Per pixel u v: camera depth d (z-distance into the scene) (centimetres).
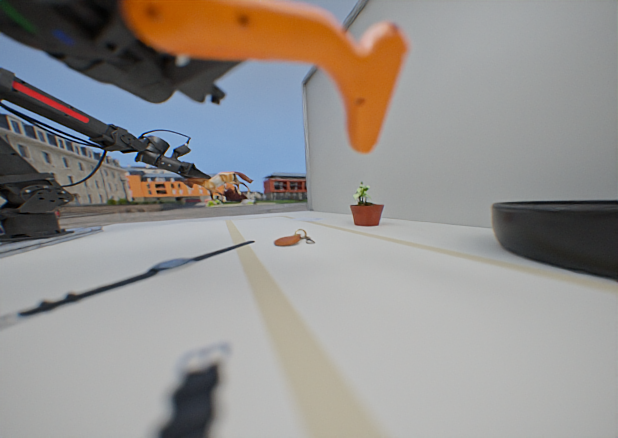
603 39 24.9
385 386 7.0
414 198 51.7
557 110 28.9
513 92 32.7
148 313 12.1
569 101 27.8
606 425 5.6
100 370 8.0
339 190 82.4
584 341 8.8
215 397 6.5
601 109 25.7
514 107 32.8
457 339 9.1
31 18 10.5
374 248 25.7
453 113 40.9
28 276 19.3
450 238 30.1
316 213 89.5
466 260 19.9
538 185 31.6
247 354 8.6
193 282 16.6
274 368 7.9
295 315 11.4
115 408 6.5
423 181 48.8
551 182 30.3
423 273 17.0
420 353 8.4
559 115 28.8
